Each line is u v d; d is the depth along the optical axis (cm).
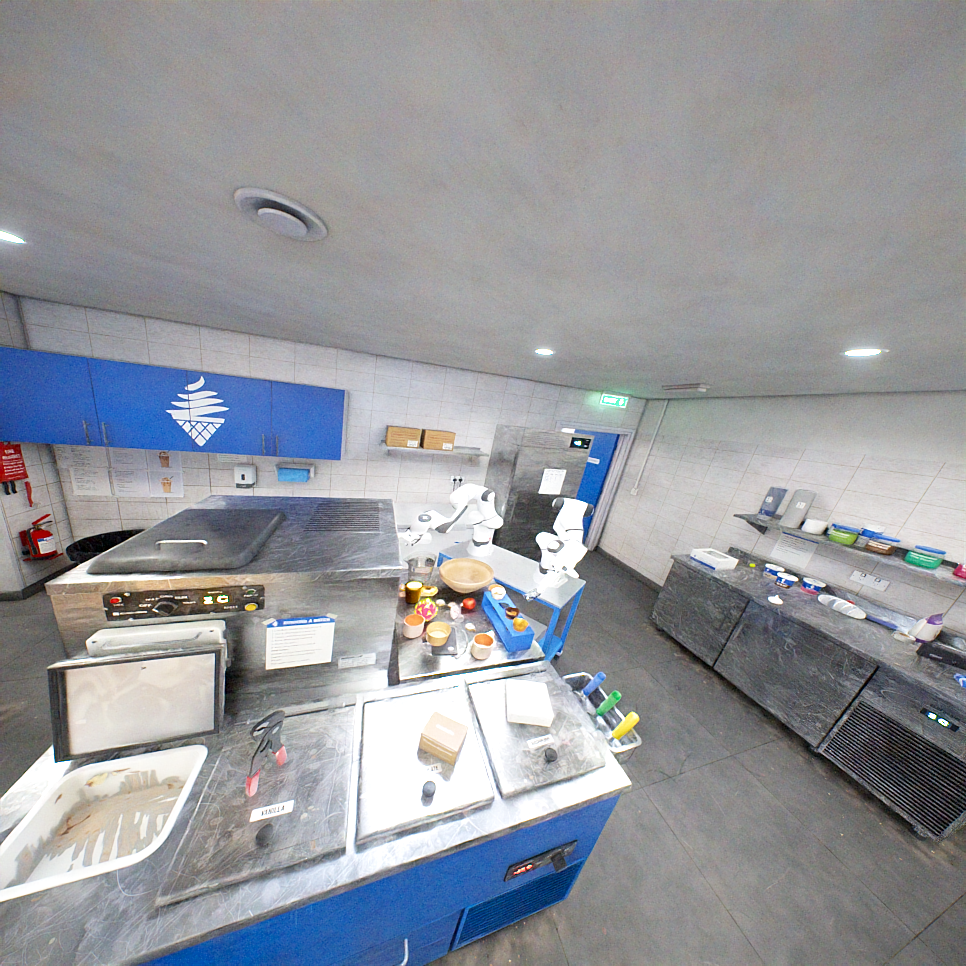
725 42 33.9
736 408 268.3
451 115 45.6
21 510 207.0
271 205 72.0
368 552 98.6
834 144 43.5
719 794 142.3
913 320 93.0
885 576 184.0
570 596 175.7
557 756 80.9
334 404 235.4
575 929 99.3
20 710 144.3
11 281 163.4
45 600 214.6
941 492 168.5
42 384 186.1
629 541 364.3
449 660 114.0
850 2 29.9
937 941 105.4
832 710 155.4
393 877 63.8
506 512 272.2
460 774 76.0
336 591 88.4
